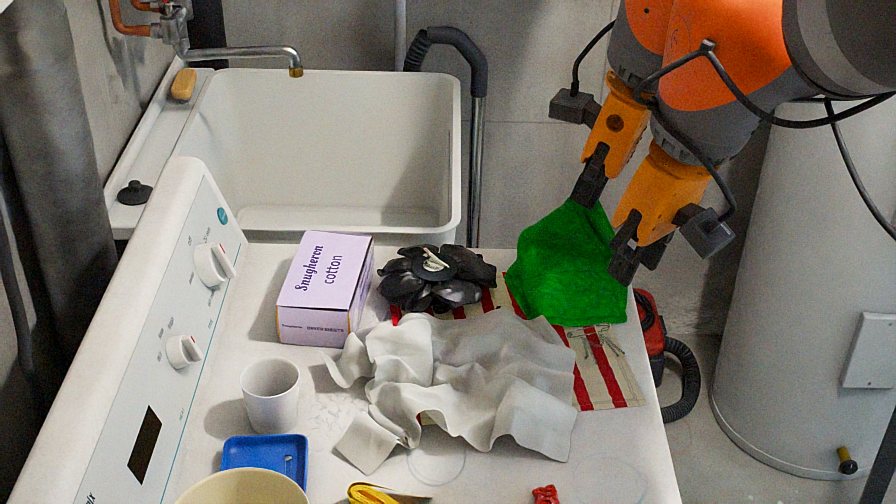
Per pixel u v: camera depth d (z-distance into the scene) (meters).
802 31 0.772
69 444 0.919
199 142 1.880
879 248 1.941
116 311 1.076
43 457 0.906
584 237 1.311
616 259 1.135
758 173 2.432
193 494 0.910
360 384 1.196
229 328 1.274
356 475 1.081
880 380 2.109
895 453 1.758
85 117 1.260
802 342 2.128
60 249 1.313
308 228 1.568
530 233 1.339
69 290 1.352
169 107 1.884
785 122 0.855
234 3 2.191
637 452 1.117
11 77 1.172
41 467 0.896
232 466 1.082
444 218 1.836
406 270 1.311
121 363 1.021
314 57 2.263
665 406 2.495
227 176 2.080
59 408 0.956
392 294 1.285
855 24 0.722
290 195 2.165
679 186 1.039
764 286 2.160
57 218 1.286
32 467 0.896
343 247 1.321
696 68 0.930
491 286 1.313
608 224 1.235
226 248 1.343
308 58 2.265
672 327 2.712
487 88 2.127
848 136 1.860
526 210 2.498
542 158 2.411
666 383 2.564
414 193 2.161
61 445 0.918
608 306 1.309
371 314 1.304
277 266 1.384
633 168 2.426
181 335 1.124
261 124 2.078
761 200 2.134
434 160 2.118
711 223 1.049
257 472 0.927
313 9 2.198
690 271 2.604
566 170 2.430
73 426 0.938
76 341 1.406
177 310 1.163
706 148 0.988
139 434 1.014
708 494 2.268
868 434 2.229
